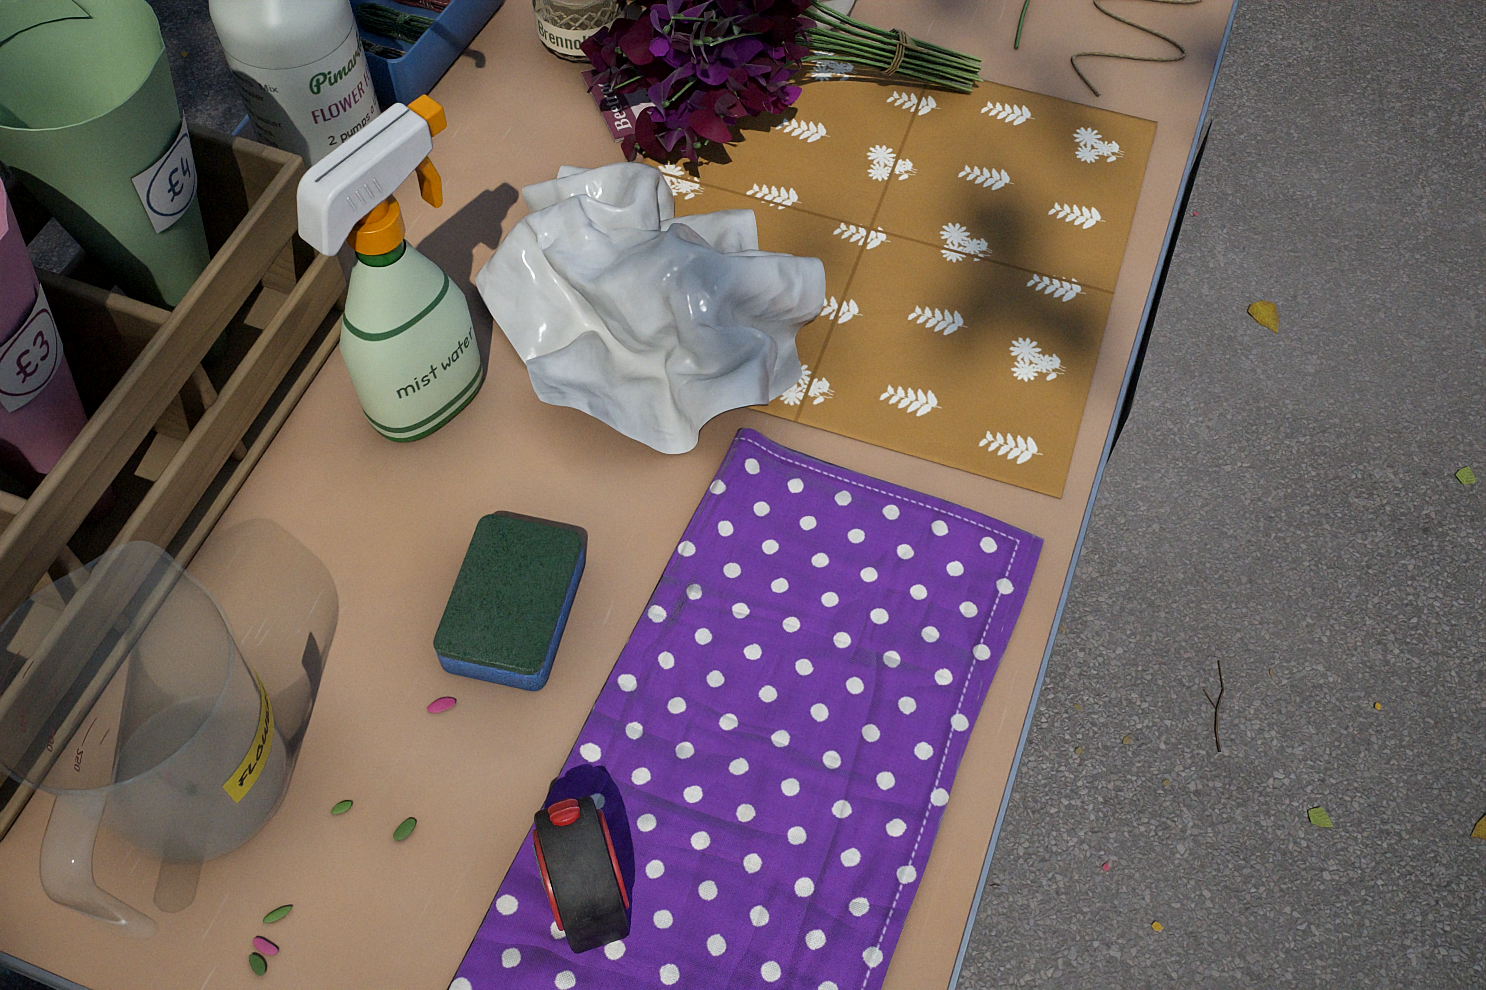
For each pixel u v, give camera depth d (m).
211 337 0.793
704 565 0.853
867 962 0.732
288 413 0.904
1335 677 1.595
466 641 0.792
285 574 0.848
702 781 0.782
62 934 0.734
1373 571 1.668
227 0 0.877
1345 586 1.657
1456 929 1.449
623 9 1.063
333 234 0.733
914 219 1.010
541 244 0.914
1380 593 1.653
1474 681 1.596
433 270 0.820
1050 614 0.846
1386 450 1.760
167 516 0.809
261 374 0.857
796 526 0.870
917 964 0.736
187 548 0.846
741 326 0.893
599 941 0.718
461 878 0.754
